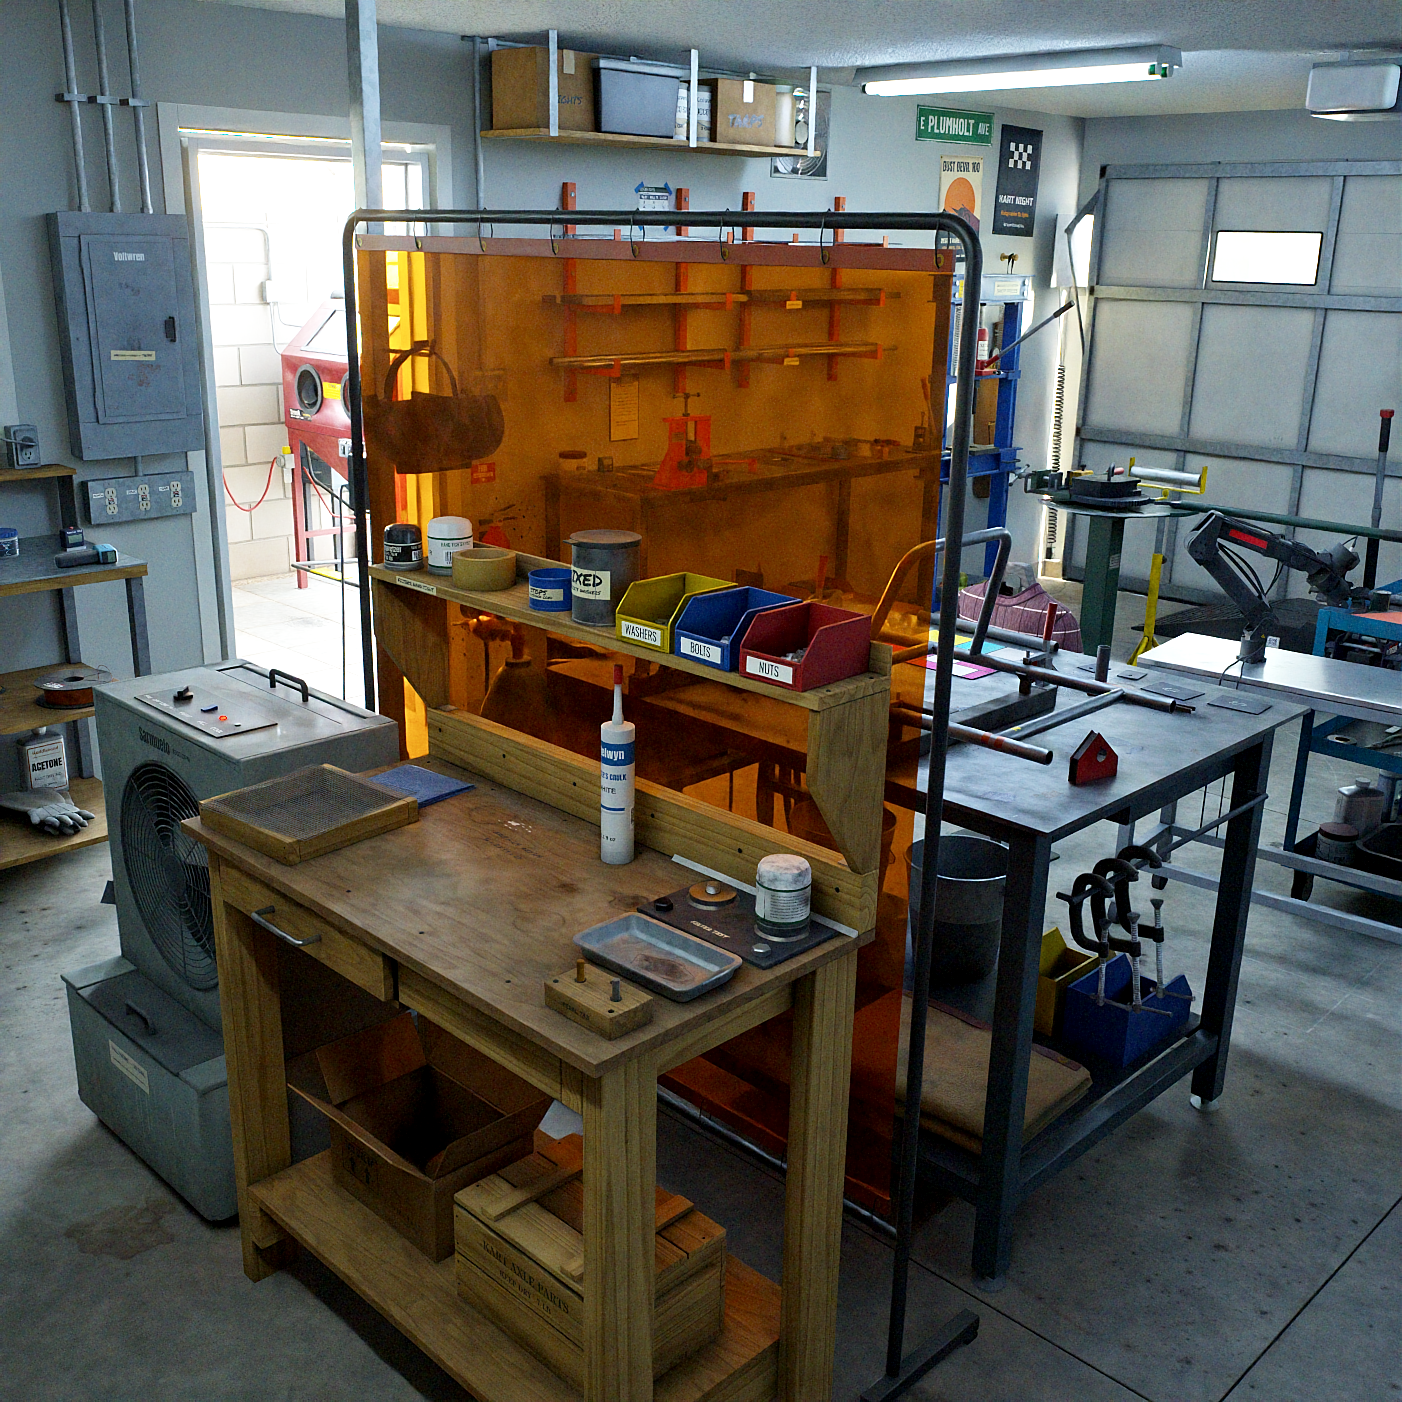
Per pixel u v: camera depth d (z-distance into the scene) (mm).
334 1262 2333
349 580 7747
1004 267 7278
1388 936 3545
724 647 1904
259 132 4461
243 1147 2492
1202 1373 2416
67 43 3941
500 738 2486
